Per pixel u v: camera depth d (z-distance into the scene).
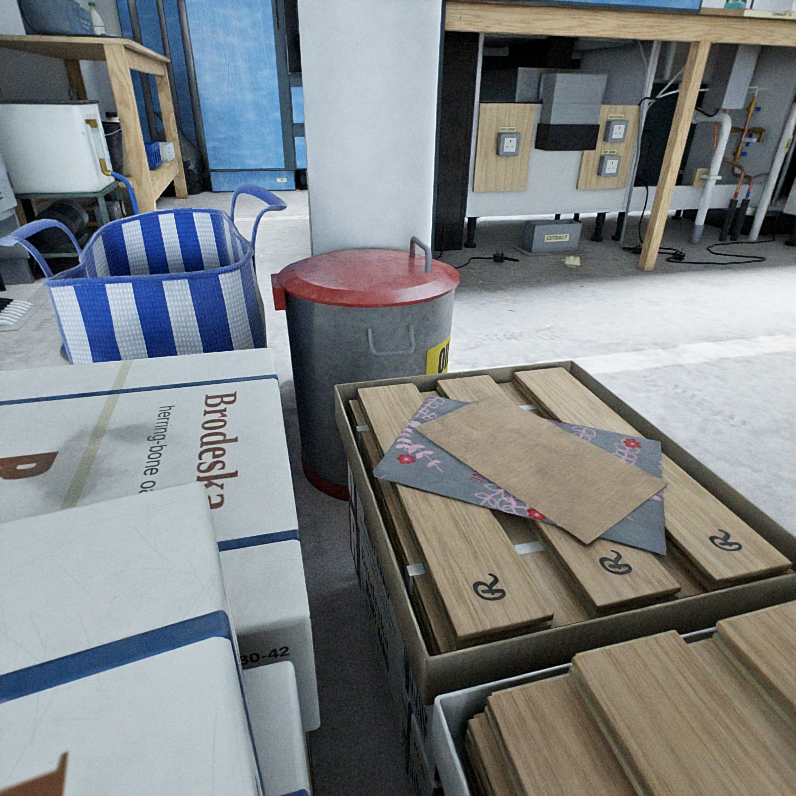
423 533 0.432
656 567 0.404
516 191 2.403
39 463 0.408
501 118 2.220
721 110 2.879
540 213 2.481
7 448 0.424
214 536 0.206
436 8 0.916
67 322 0.722
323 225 1.065
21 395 0.499
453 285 0.815
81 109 1.842
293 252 2.411
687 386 1.330
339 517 0.899
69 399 0.493
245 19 3.366
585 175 2.427
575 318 1.732
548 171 2.395
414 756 0.473
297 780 0.222
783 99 2.543
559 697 0.300
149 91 3.896
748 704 0.298
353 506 0.680
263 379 0.533
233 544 0.337
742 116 2.762
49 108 1.797
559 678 0.311
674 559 0.432
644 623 0.376
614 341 1.571
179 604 0.166
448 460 0.518
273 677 0.261
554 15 1.683
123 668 0.148
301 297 0.770
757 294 1.974
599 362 1.444
